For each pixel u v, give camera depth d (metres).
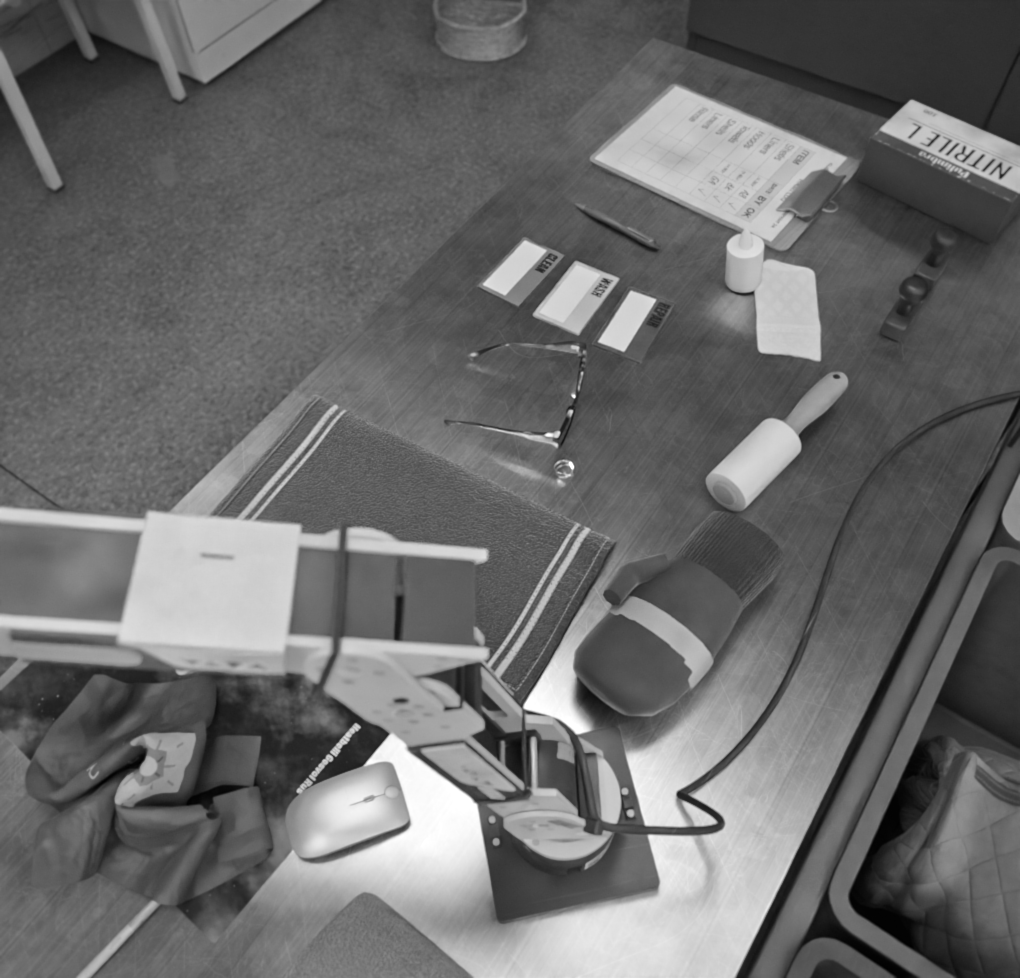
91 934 0.804
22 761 0.890
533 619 0.946
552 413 1.104
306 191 2.706
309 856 0.822
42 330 2.429
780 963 0.877
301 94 2.968
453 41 3.016
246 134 2.862
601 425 1.092
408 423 1.101
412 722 0.521
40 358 2.376
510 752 0.728
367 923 0.722
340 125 2.874
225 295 2.482
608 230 1.275
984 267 1.217
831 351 1.145
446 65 3.033
